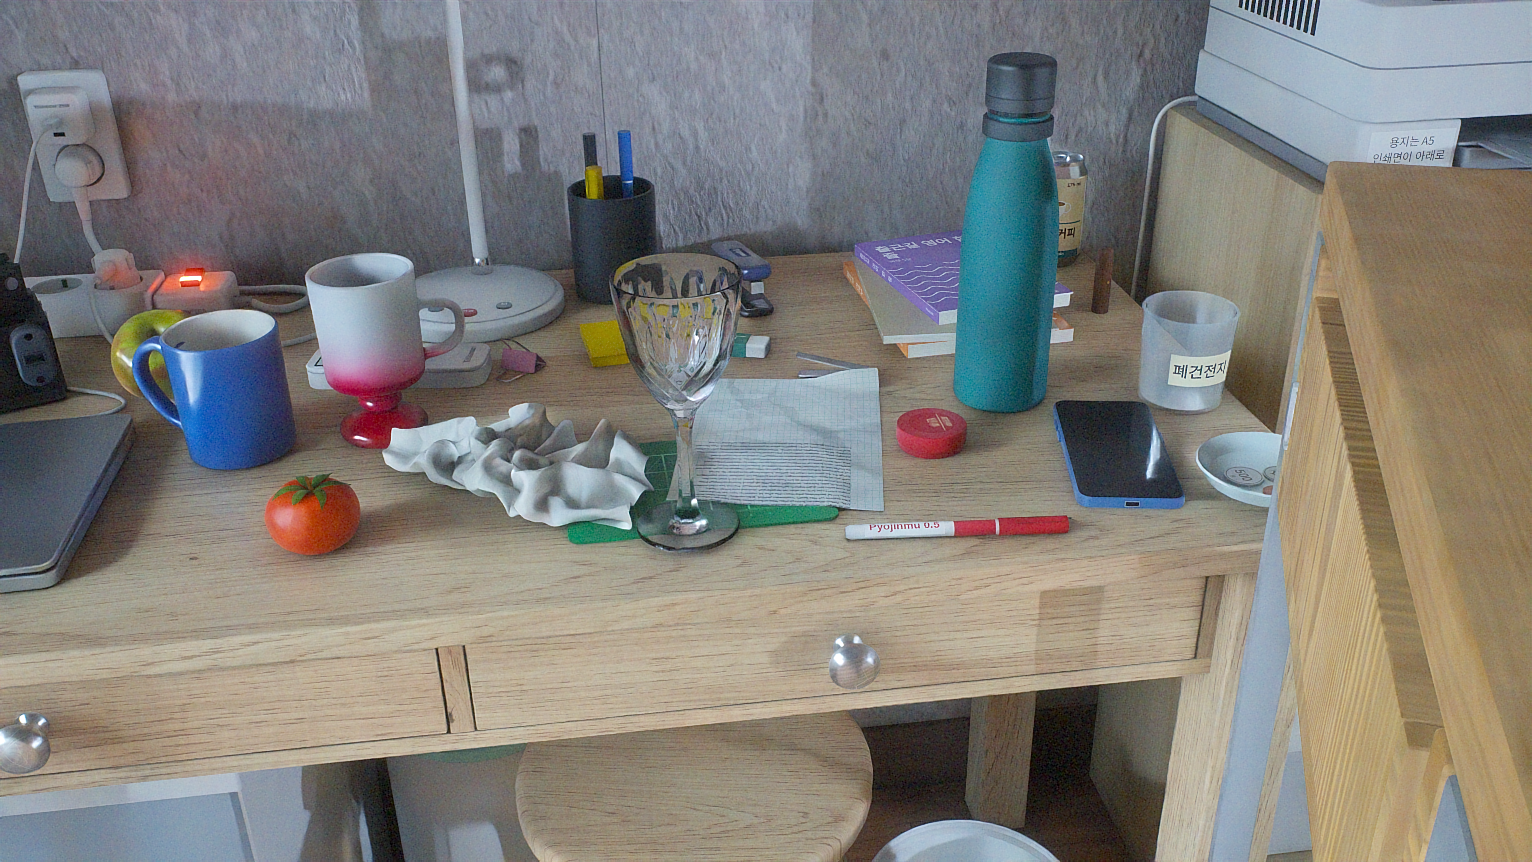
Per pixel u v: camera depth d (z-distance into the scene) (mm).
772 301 1261
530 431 983
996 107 953
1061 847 1638
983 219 982
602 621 827
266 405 971
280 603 828
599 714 906
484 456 909
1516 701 326
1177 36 1350
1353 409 589
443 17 1247
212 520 919
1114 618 929
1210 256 1292
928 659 923
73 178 1228
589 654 883
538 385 1104
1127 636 937
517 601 826
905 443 982
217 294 1209
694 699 911
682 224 1367
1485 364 498
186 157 1272
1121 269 1456
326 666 859
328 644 808
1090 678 952
